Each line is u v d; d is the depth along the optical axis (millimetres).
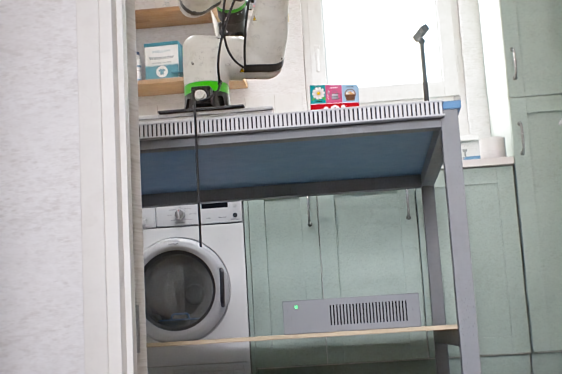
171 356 3900
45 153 1675
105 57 1689
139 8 4782
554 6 3997
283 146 2980
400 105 2577
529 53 3975
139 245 1796
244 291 3917
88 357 1601
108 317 1616
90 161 1654
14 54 1709
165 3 4627
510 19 3996
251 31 2754
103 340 1603
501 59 4047
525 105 3933
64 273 1638
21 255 1649
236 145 2680
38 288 1638
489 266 3849
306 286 3891
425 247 3875
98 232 1633
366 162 3356
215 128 2613
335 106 3109
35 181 1668
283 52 2802
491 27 4262
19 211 1662
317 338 3854
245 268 3934
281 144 2947
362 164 3391
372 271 3886
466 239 2544
